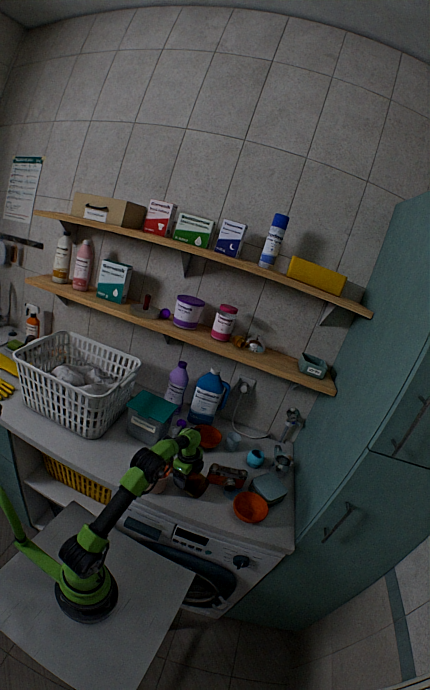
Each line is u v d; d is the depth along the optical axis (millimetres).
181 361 1182
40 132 1021
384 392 648
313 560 800
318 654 813
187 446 737
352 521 709
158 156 999
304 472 1000
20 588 499
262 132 899
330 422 947
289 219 1001
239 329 1186
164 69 848
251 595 952
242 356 1011
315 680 704
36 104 965
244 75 817
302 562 812
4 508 468
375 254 977
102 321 1300
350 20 579
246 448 1178
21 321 1411
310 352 1159
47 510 1292
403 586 666
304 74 774
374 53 667
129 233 936
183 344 1260
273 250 938
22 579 525
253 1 620
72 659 393
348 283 1037
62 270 1115
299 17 657
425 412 562
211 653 937
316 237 1005
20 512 1123
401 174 845
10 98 959
